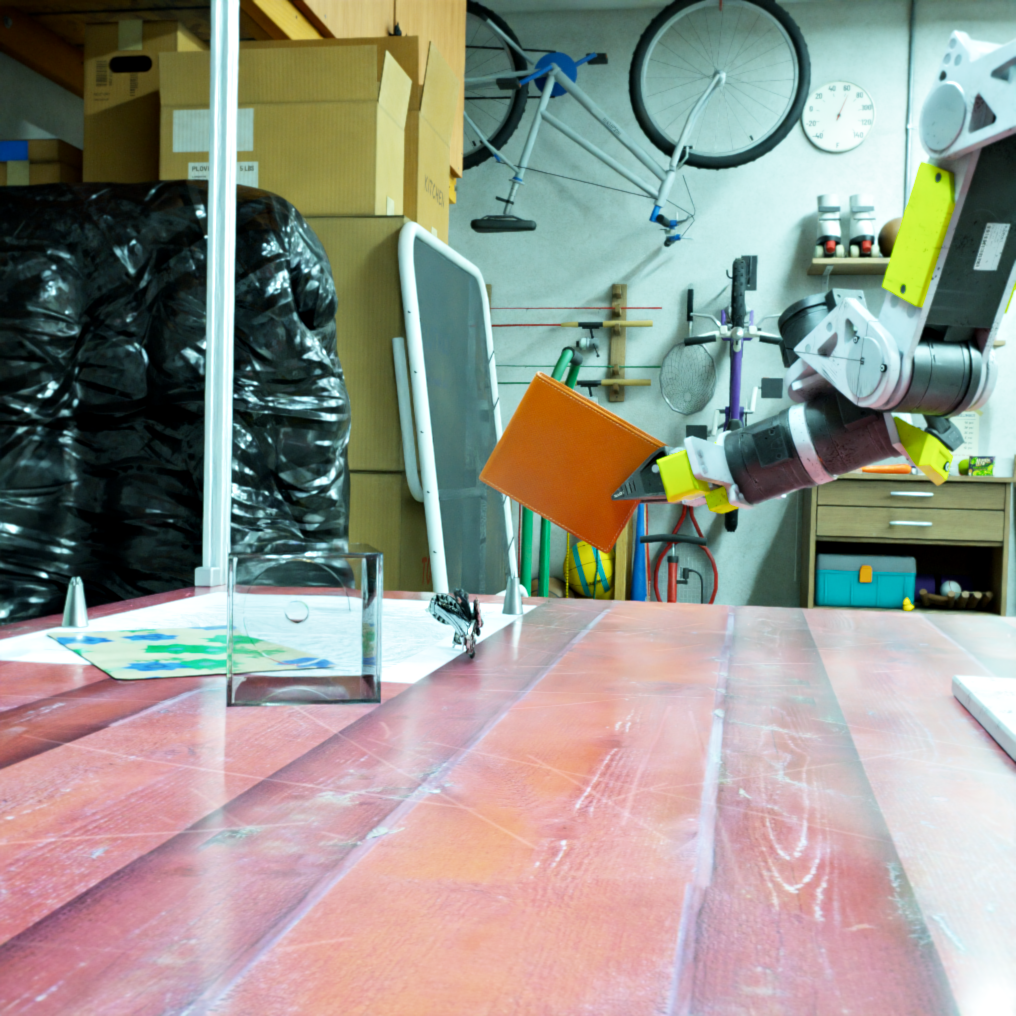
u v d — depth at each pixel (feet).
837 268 16.094
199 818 1.422
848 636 3.166
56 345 5.781
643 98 15.803
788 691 2.344
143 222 5.719
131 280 5.759
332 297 5.790
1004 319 16.297
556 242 17.235
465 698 2.196
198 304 5.662
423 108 8.097
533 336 17.329
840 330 2.646
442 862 1.284
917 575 16.234
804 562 16.048
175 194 5.749
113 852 1.292
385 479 7.280
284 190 7.369
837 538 15.147
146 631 2.918
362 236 7.251
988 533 14.800
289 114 7.349
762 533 16.897
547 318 17.289
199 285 5.662
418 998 0.955
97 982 0.971
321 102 7.315
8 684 2.228
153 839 1.339
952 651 2.937
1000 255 2.453
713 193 16.863
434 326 8.008
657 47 16.925
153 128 7.968
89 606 5.811
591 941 1.079
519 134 17.273
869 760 1.791
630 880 1.242
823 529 15.114
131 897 1.161
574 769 1.696
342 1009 0.933
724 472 2.851
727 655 2.788
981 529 14.812
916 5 16.303
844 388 2.631
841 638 3.124
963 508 14.839
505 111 17.295
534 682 2.377
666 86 16.922
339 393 5.893
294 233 5.689
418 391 6.979
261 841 1.341
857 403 2.588
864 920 1.145
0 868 1.233
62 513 5.858
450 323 7.943
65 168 8.432
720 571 17.006
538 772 1.674
